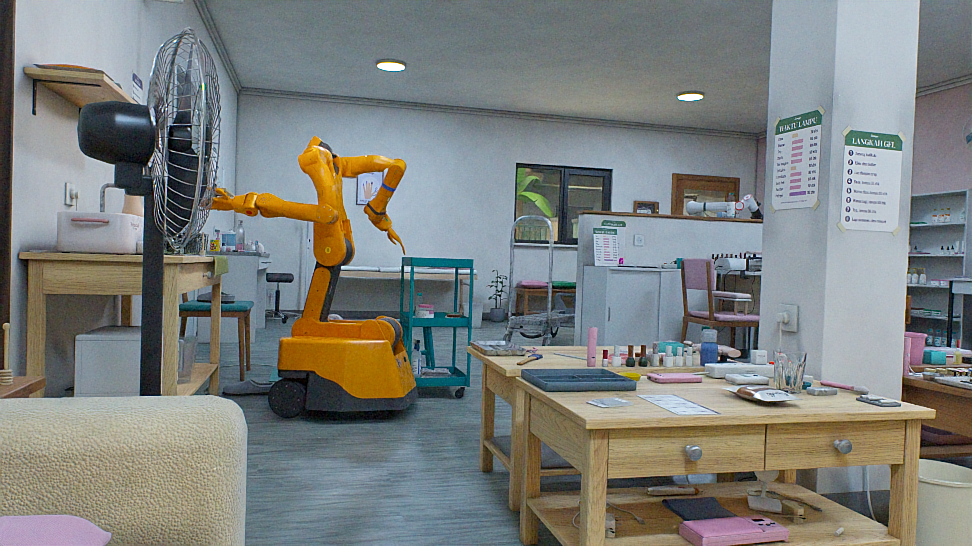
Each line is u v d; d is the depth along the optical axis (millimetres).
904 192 2063
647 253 5416
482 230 8785
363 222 8410
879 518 2075
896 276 2065
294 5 5317
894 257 2061
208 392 3573
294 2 5253
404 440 2839
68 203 2617
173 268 2333
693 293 5045
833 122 1994
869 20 2015
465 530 1912
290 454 2586
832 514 1774
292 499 2110
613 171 9210
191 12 5041
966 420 1925
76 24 2675
